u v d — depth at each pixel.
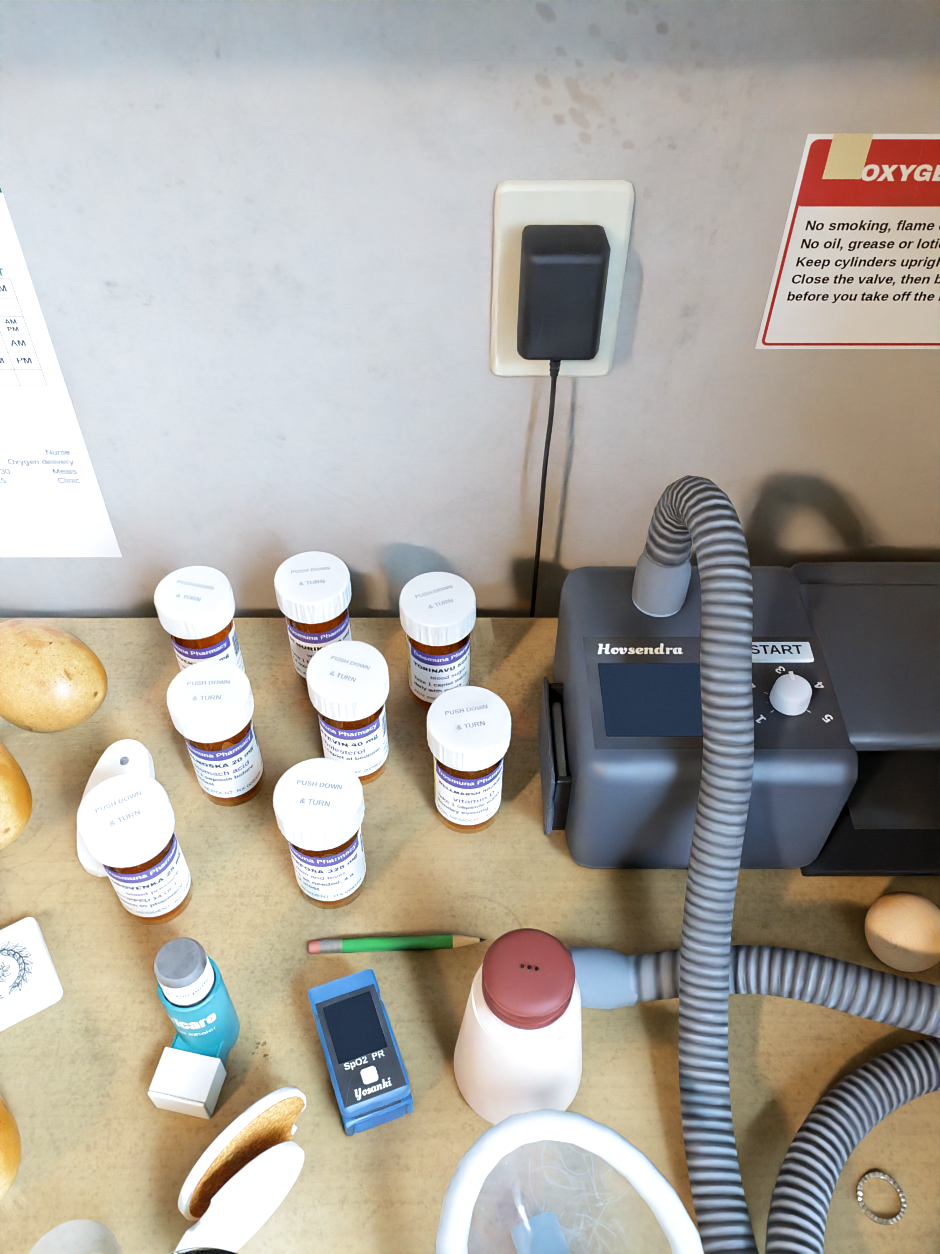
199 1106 0.484
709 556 0.472
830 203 0.538
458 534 0.710
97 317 0.586
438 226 0.547
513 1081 0.459
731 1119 0.476
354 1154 0.488
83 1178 0.481
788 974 0.495
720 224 0.547
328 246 0.555
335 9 0.471
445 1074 0.512
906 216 0.543
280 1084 0.509
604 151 0.519
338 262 0.562
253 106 0.502
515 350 0.597
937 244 0.555
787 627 0.564
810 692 0.520
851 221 0.545
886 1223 0.467
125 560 0.727
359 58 0.486
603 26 0.477
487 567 0.733
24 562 0.729
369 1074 0.477
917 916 0.526
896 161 0.522
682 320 0.589
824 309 0.583
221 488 0.679
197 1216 0.448
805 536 0.712
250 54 0.485
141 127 0.509
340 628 0.631
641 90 0.497
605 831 0.541
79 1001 0.535
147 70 0.490
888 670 0.545
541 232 0.530
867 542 0.716
